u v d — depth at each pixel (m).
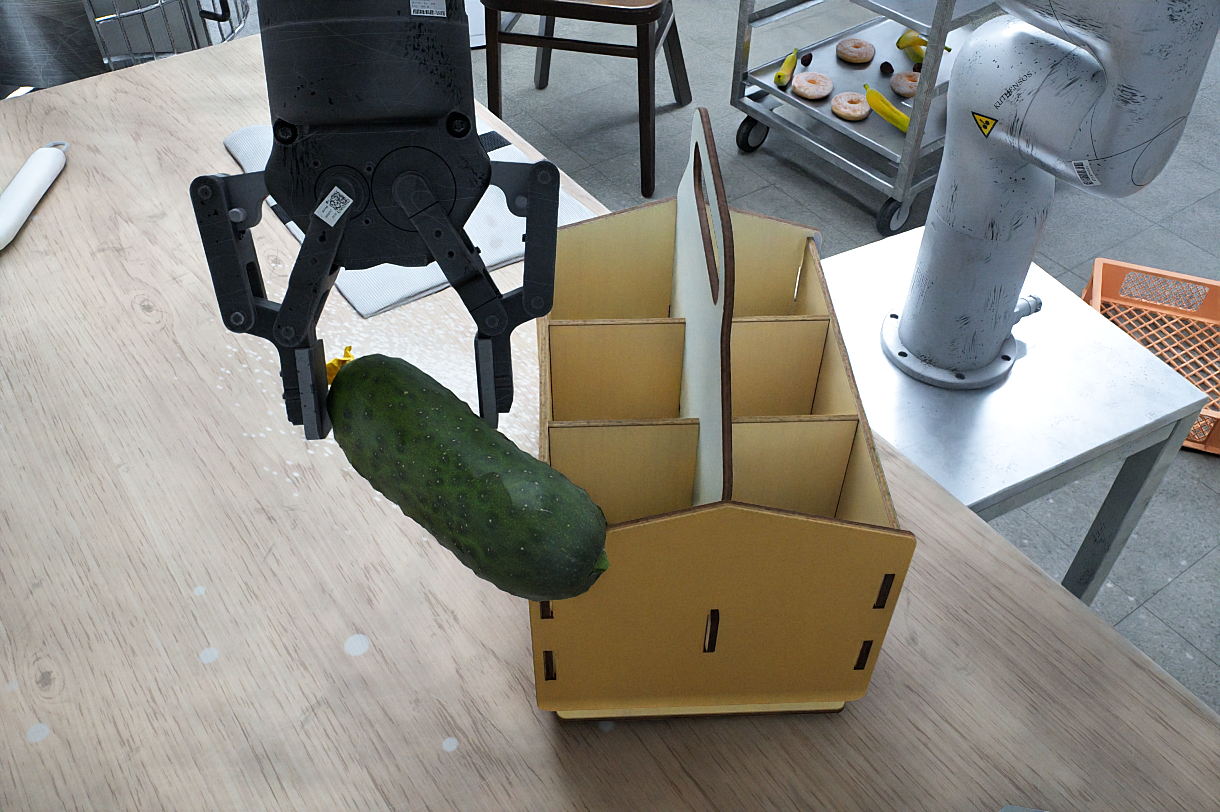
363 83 0.359
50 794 0.504
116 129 0.933
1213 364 2.034
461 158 0.393
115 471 0.649
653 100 2.274
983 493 0.874
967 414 0.939
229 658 0.557
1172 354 2.065
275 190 0.392
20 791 0.505
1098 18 0.678
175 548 0.608
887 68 2.447
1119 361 0.992
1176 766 0.522
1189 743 0.530
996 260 0.877
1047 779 0.516
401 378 0.405
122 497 0.634
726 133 2.635
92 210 0.845
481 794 0.506
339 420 0.410
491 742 0.525
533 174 0.396
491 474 0.370
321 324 0.750
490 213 0.846
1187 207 2.427
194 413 0.685
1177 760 0.524
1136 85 0.689
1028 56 0.772
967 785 0.513
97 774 0.511
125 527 0.618
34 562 0.600
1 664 0.553
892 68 2.446
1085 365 0.987
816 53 2.526
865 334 1.015
